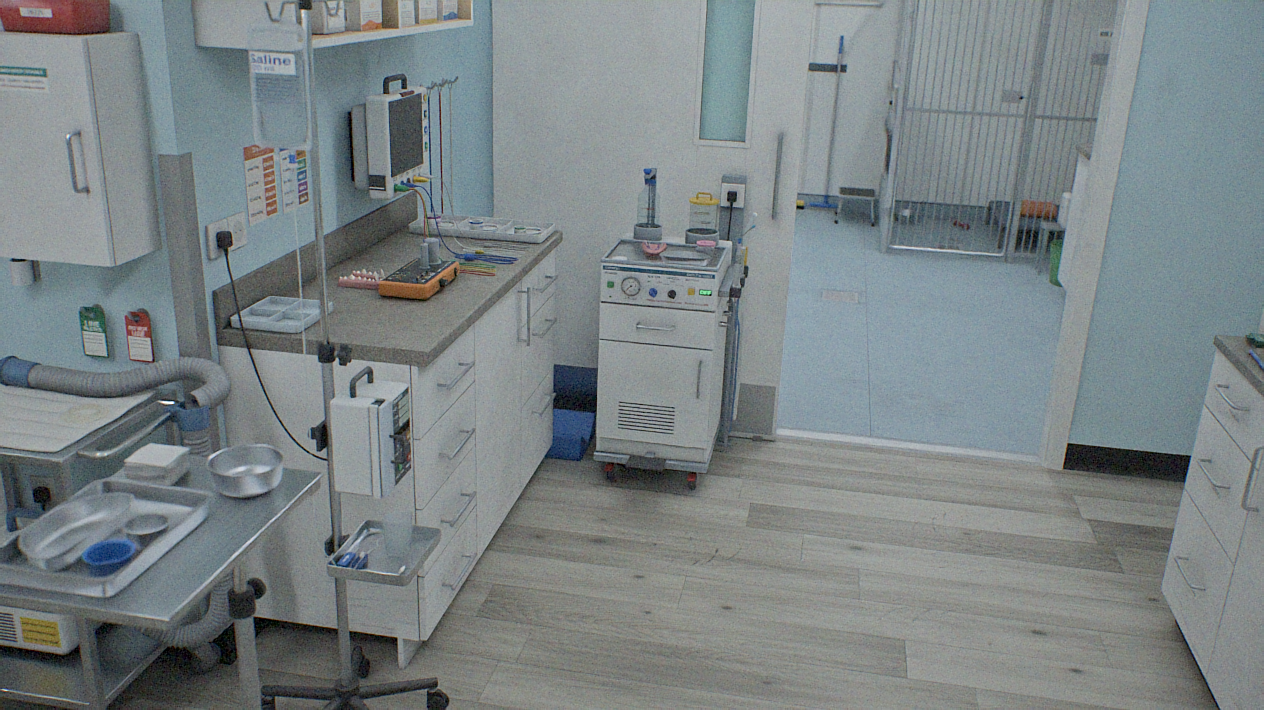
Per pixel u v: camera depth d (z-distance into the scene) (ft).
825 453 14.202
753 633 10.311
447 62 13.371
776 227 13.529
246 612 6.634
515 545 11.693
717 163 13.410
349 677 8.611
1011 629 10.531
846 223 27.128
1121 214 12.894
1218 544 9.321
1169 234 12.865
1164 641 10.434
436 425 9.153
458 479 9.877
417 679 8.943
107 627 8.910
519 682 9.486
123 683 8.270
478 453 10.400
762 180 13.374
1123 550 12.071
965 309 20.535
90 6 7.491
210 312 8.728
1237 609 8.788
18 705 8.964
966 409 15.816
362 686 8.742
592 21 13.140
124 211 7.883
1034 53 22.404
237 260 9.051
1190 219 12.768
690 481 12.952
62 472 7.358
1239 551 8.863
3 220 7.841
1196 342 13.208
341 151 10.751
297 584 9.500
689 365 12.330
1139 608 10.967
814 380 16.705
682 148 13.431
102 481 5.892
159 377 8.378
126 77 7.758
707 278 11.959
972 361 17.789
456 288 10.165
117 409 8.085
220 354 8.890
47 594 5.058
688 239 12.975
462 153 14.181
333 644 9.908
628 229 13.896
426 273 10.030
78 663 8.453
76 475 9.235
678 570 11.332
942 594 11.080
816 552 11.785
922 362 17.655
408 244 11.635
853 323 19.471
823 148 28.069
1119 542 12.239
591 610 10.577
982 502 13.045
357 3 9.280
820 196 28.478
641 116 13.399
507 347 11.018
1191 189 12.660
